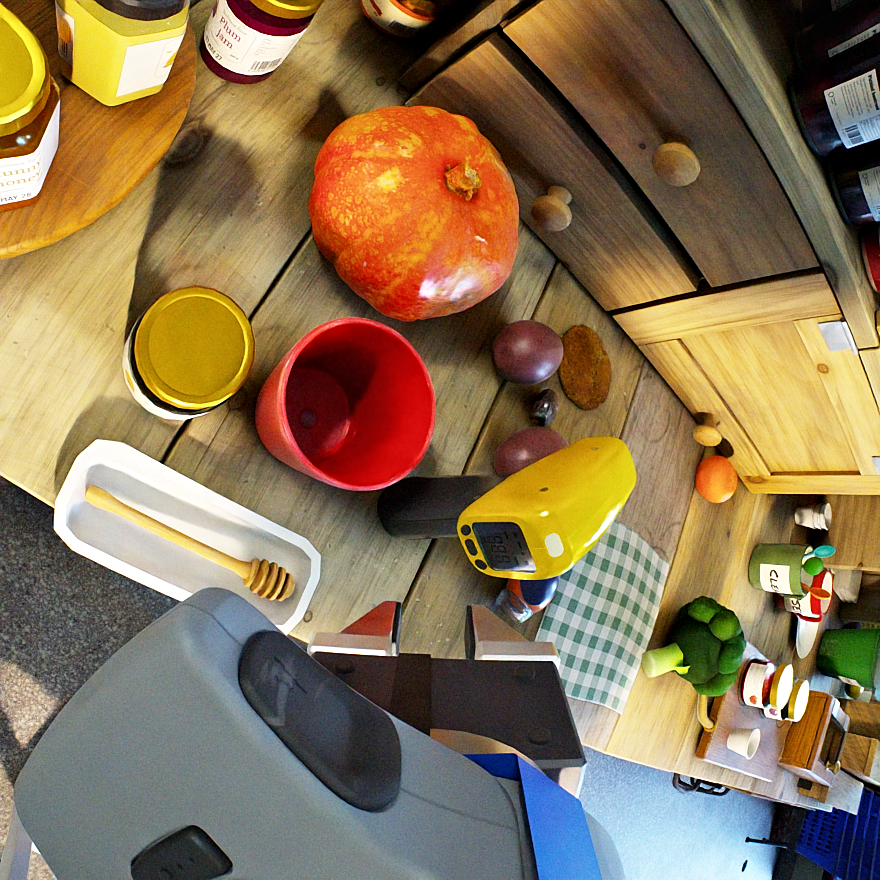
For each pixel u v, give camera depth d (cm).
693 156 38.0
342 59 45.3
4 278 30.2
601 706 63.5
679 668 65.5
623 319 64.1
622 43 34.5
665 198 46.3
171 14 24.4
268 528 39.7
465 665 17.4
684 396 71.9
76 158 29.2
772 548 84.8
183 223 37.7
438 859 7.2
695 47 32.3
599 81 38.5
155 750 7.3
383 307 42.0
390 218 37.5
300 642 91.4
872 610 116.6
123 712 7.4
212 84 38.3
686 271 53.5
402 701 14.0
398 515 44.3
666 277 55.1
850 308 44.4
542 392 56.5
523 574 34.0
